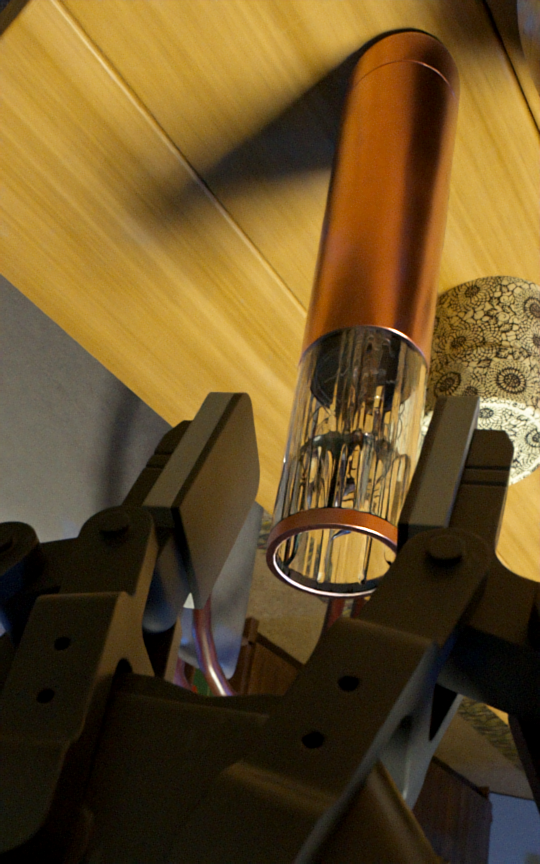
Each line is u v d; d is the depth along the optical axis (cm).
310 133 36.2
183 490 12.7
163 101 35.9
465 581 10.3
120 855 8.8
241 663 243.5
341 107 34.9
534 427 40.6
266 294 44.9
